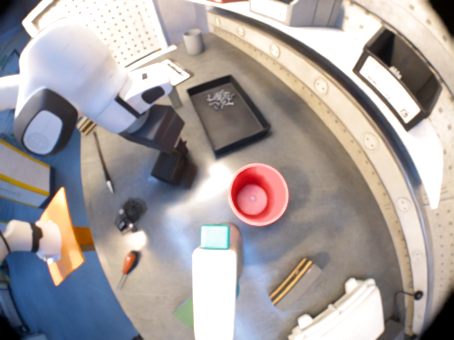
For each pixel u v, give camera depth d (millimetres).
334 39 154
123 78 145
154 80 167
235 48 571
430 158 70
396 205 196
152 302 260
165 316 244
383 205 276
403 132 89
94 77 111
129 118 177
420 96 76
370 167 295
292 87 452
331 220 300
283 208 237
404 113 80
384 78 85
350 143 339
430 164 67
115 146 428
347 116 272
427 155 72
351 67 124
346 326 126
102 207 358
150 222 337
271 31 351
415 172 154
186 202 349
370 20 104
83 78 100
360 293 175
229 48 574
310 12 141
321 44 143
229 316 58
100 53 104
